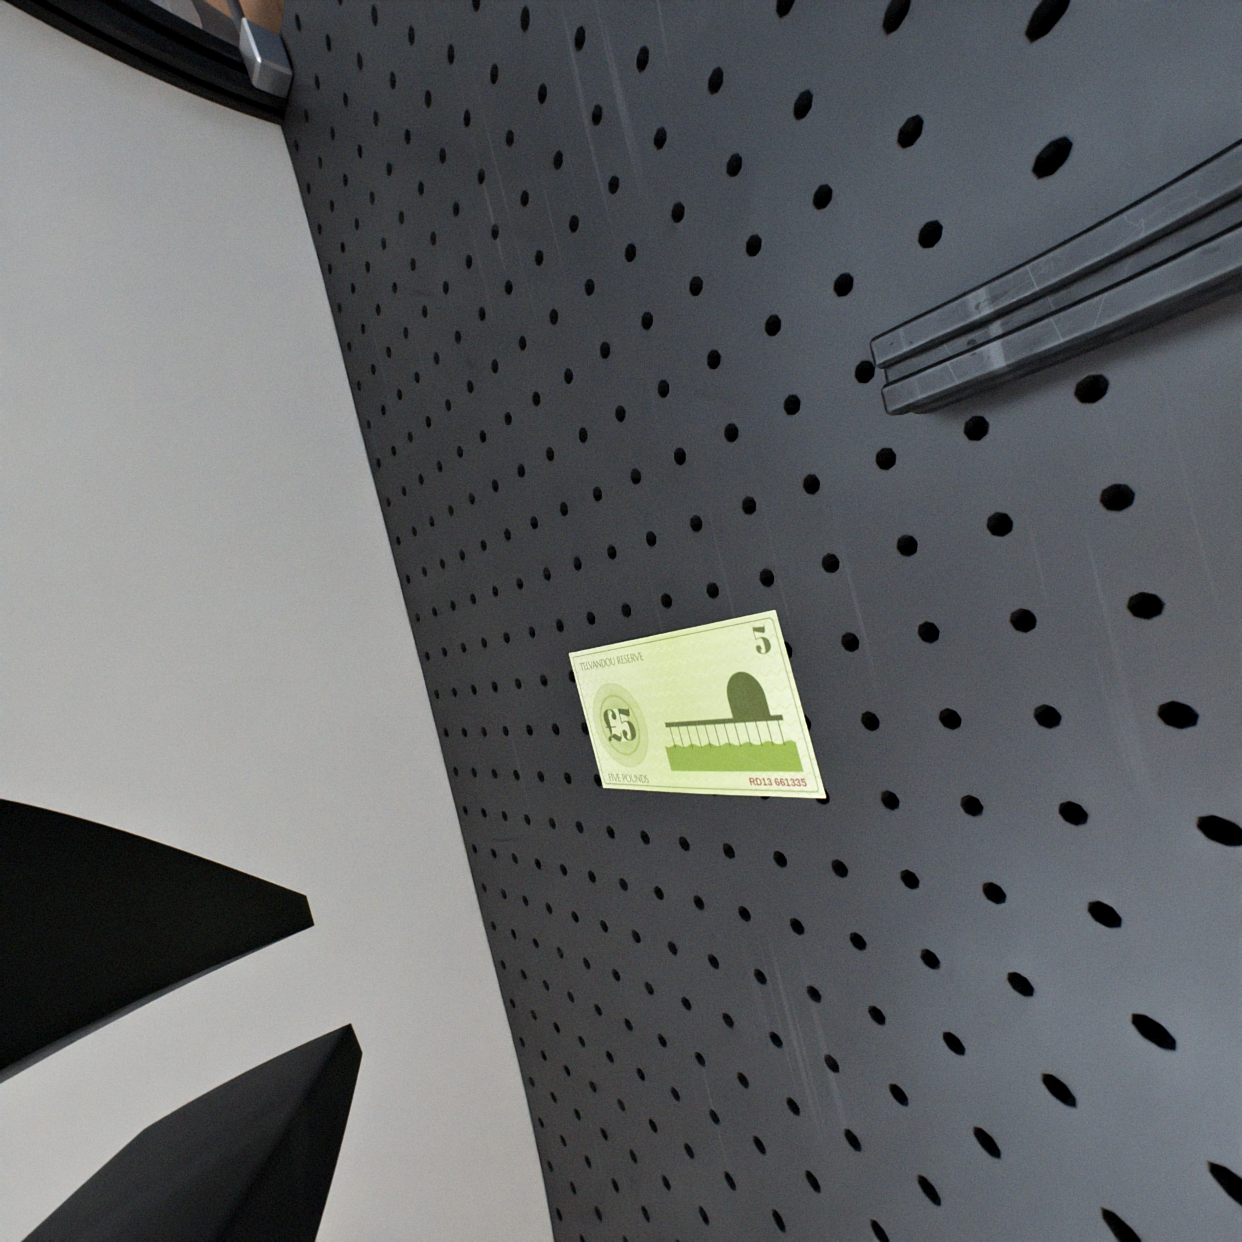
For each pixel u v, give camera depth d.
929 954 0.232
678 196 0.244
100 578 0.377
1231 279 0.138
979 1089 0.225
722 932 0.299
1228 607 0.158
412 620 0.471
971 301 0.163
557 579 0.339
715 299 0.241
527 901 0.428
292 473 0.442
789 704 0.249
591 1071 0.404
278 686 0.420
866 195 0.197
